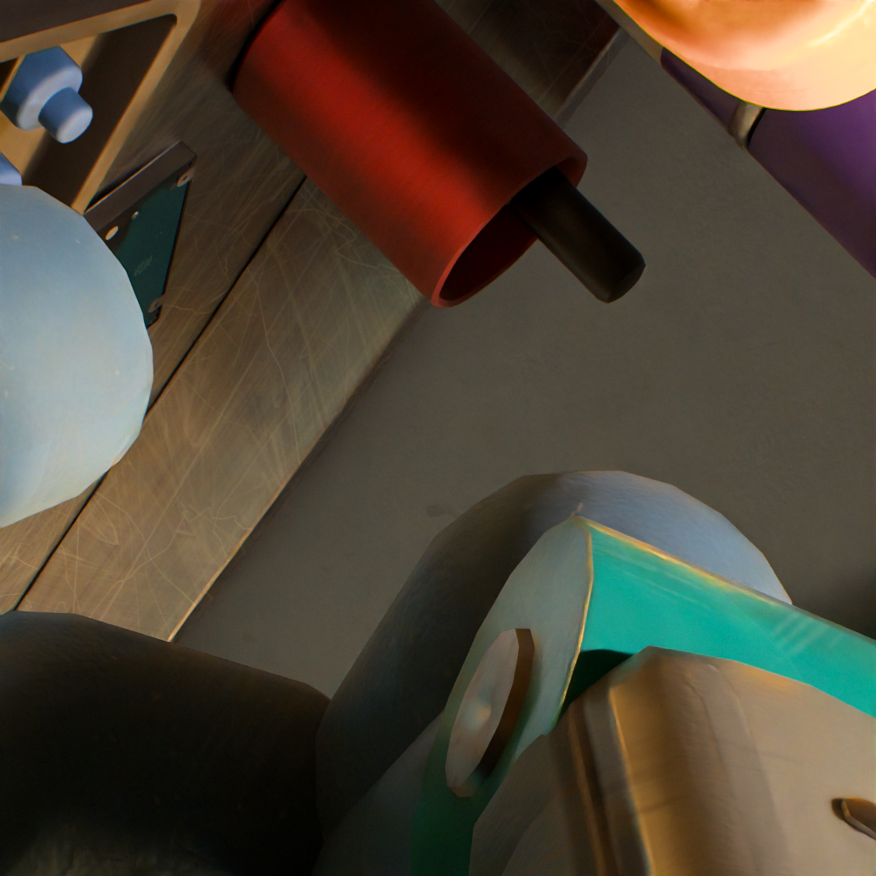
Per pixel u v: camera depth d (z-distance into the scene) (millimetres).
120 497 980
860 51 316
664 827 72
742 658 85
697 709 78
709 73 320
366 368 903
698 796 72
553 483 102
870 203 644
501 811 81
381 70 744
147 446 965
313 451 930
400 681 101
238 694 109
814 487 851
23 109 640
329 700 113
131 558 988
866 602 856
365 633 966
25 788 103
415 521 937
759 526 866
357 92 746
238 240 888
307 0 748
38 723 104
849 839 73
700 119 827
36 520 961
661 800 73
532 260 876
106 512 987
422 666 100
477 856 82
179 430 955
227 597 994
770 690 80
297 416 925
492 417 905
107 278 128
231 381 935
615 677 81
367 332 898
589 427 887
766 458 856
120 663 107
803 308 831
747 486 863
